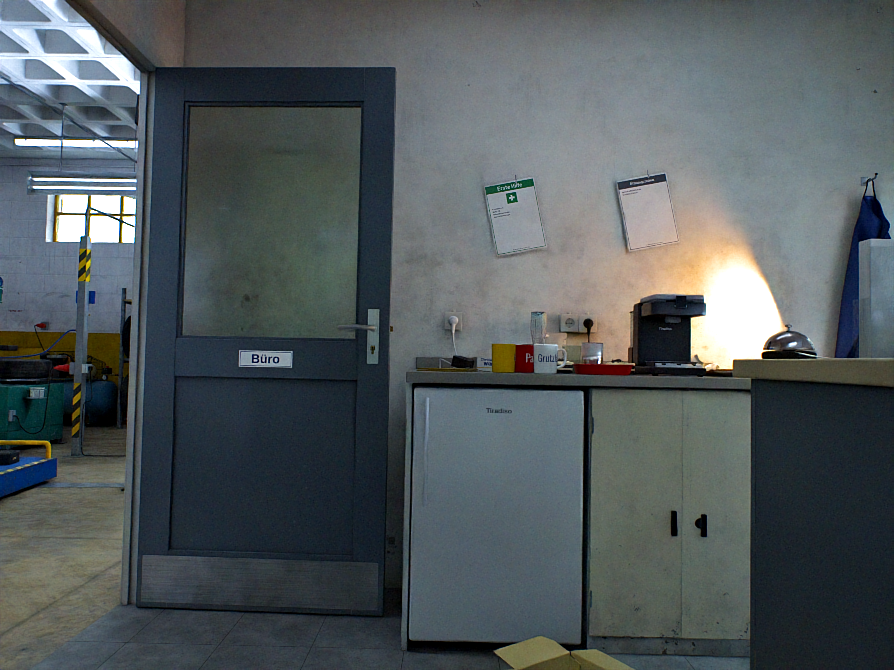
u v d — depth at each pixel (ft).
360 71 7.753
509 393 6.672
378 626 7.259
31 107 23.191
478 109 8.730
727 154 8.676
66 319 28.171
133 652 6.506
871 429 2.658
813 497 3.068
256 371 7.672
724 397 6.725
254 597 7.567
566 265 8.641
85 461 18.029
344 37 8.784
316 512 7.615
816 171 8.657
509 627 6.584
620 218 8.658
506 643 6.887
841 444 2.858
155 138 7.834
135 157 28.060
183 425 7.726
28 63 20.185
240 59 8.786
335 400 7.655
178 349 7.724
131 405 7.830
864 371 2.610
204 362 7.704
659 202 8.627
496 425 6.661
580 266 8.639
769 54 8.721
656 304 6.896
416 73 8.756
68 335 28.144
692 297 6.885
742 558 6.662
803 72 8.708
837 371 2.791
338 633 7.053
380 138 7.710
